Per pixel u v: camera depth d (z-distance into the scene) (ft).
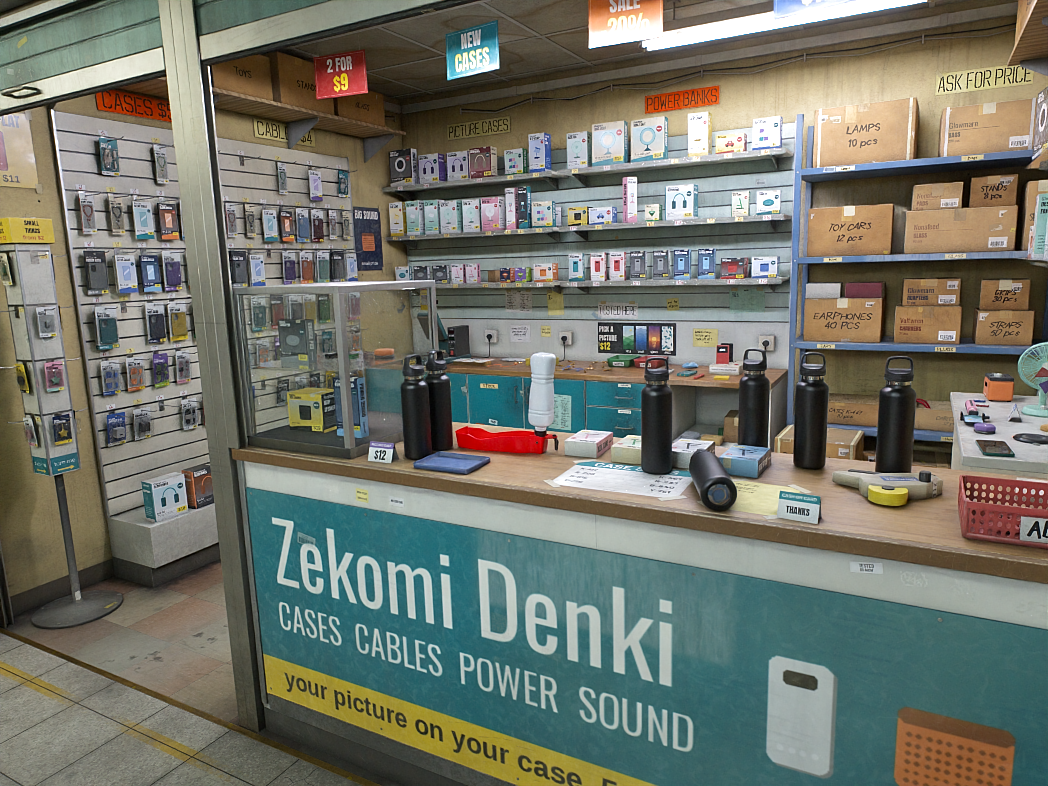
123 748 7.124
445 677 5.996
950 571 4.028
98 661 8.753
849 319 11.730
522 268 14.858
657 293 14.378
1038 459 6.271
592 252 14.862
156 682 8.262
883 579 4.207
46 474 9.546
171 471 11.936
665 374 5.387
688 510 4.705
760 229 13.190
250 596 7.110
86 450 10.750
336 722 6.782
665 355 14.494
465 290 16.532
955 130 10.576
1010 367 11.736
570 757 5.507
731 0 10.868
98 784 6.629
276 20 5.635
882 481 4.846
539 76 14.846
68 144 10.216
